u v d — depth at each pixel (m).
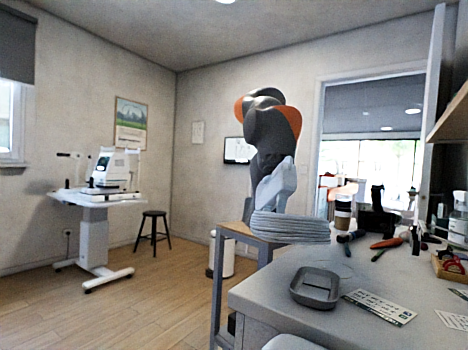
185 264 2.691
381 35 2.203
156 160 3.507
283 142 0.623
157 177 3.542
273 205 0.637
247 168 2.998
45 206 2.435
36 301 1.849
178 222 3.682
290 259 0.669
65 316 1.693
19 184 2.256
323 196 2.891
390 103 4.632
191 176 3.531
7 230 2.209
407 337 0.371
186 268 2.589
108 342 1.474
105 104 2.853
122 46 2.953
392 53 2.156
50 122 2.421
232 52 2.946
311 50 2.558
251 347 0.455
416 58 2.060
